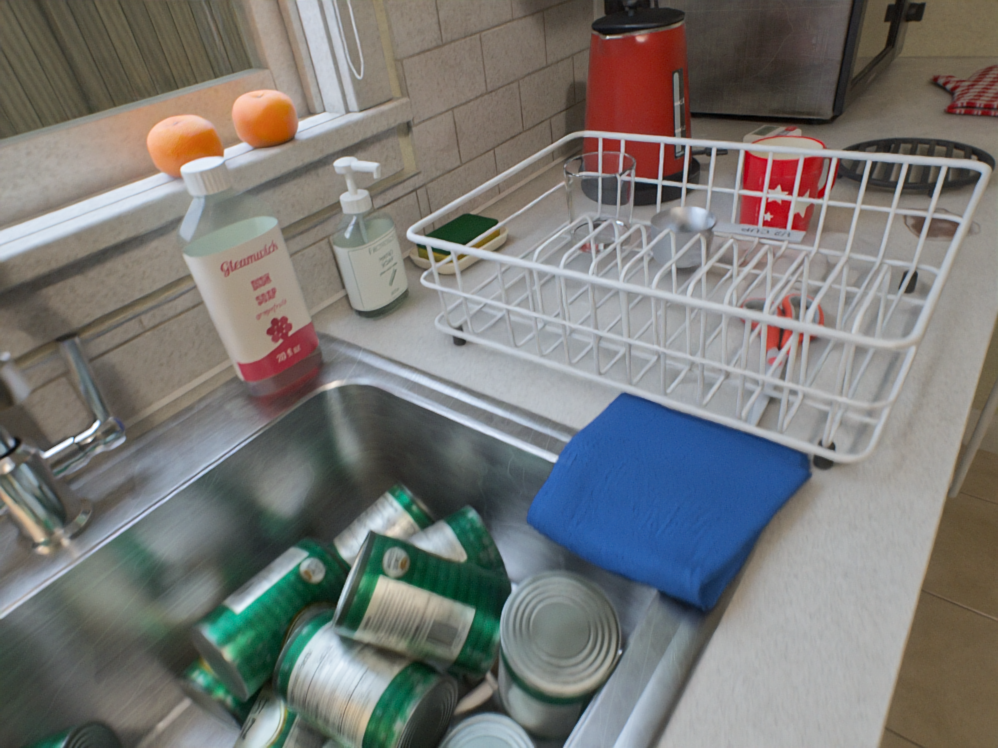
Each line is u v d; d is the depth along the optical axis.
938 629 1.285
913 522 0.420
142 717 0.554
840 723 0.329
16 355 0.521
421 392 0.595
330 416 0.637
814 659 0.357
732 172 0.939
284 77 0.703
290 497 0.624
